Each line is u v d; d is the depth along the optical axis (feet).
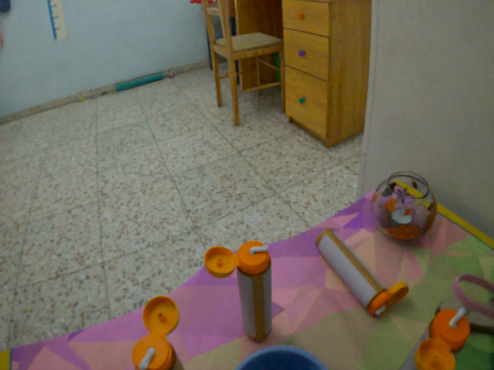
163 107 7.536
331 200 3.884
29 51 7.639
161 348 0.623
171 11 9.436
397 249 1.323
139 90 9.026
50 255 3.248
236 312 1.168
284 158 4.952
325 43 4.394
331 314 1.059
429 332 0.577
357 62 4.761
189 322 1.134
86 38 8.411
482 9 1.149
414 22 1.584
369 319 1.032
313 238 1.503
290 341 1.015
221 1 5.216
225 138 5.775
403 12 1.641
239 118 6.166
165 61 9.881
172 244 3.456
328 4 4.120
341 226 1.550
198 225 3.734
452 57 1.395
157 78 9.651
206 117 6.732
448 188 1.568
